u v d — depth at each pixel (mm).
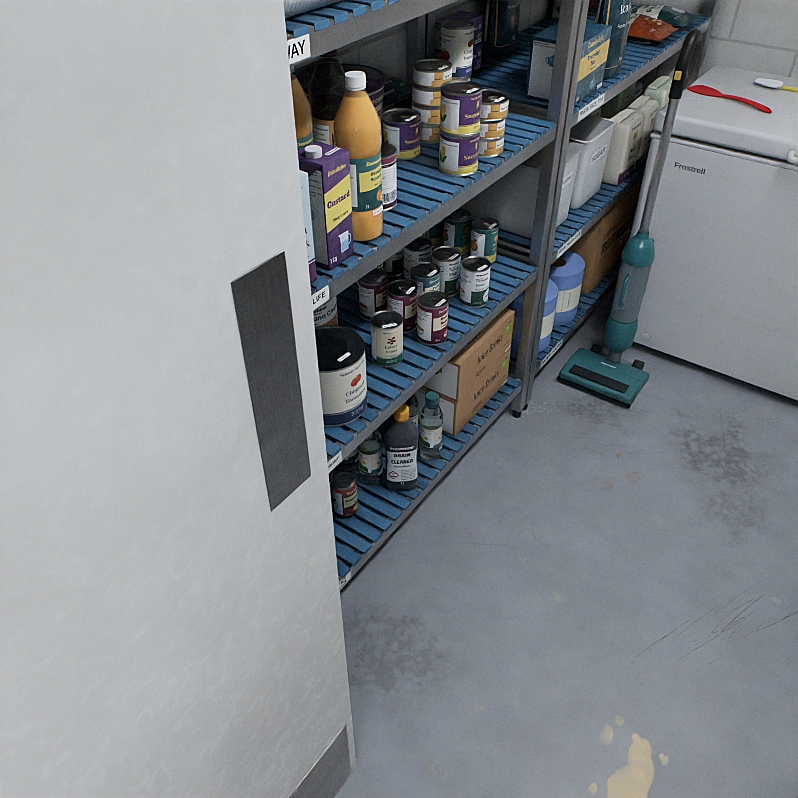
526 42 2306
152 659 837
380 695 1739
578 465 2296
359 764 1621
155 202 602
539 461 2309
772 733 1668
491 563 2020
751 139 2106
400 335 1696
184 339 687
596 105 1981
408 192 1533
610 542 2072
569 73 1758
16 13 460
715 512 2152
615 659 1805
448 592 1951
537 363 2405
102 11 505
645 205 2226
